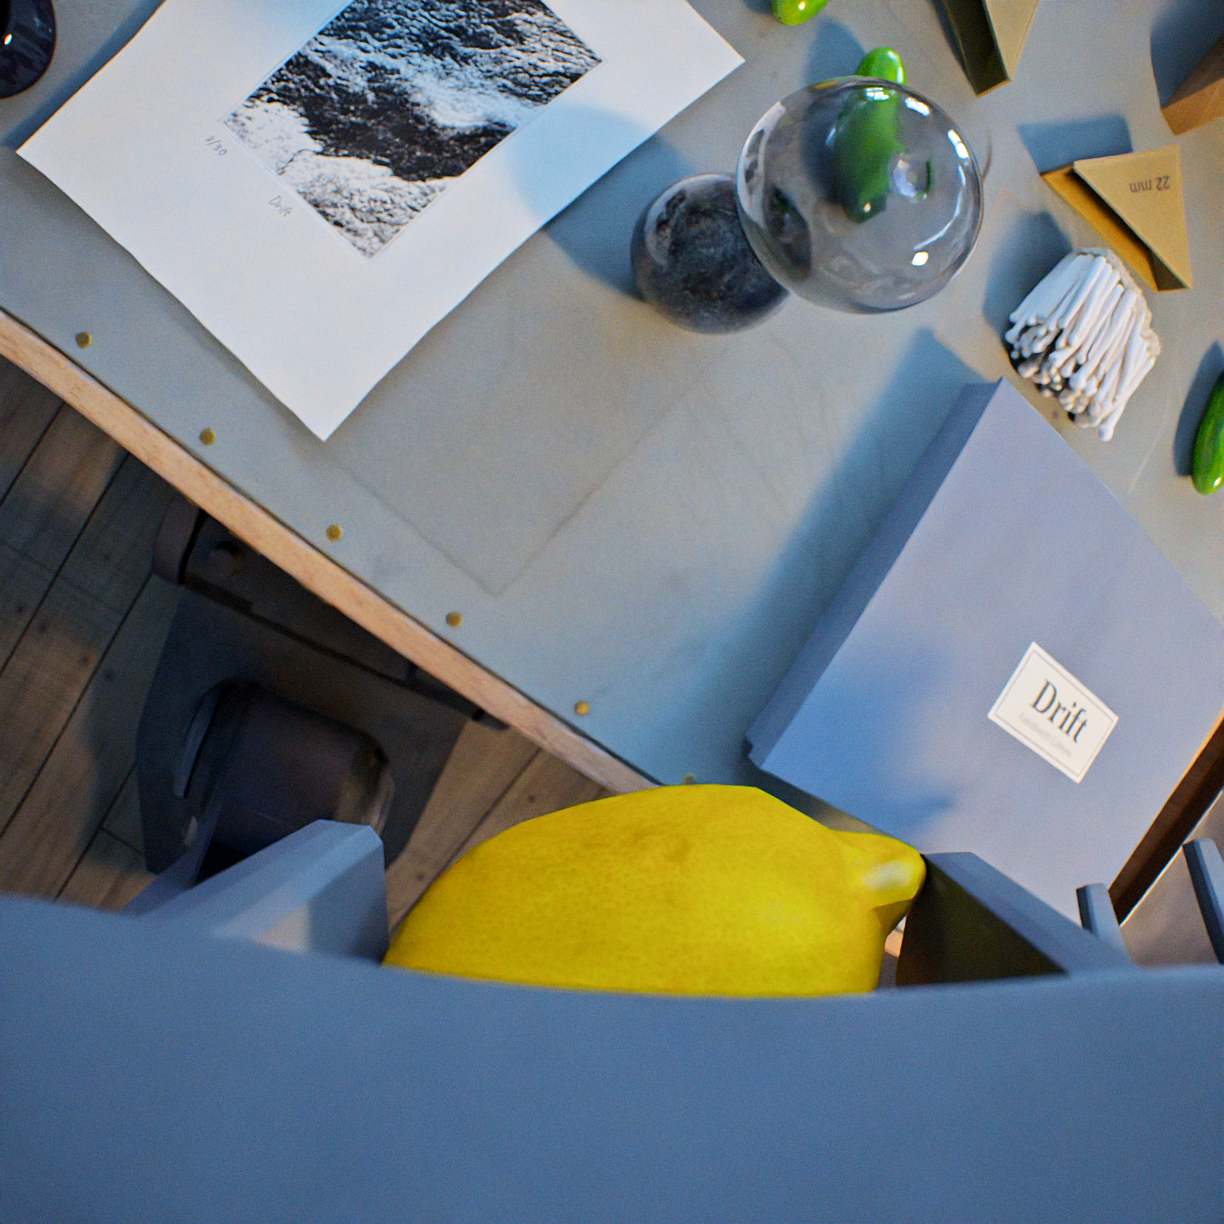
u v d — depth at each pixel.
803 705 0.396
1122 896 0.601
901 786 0.425
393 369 0.347
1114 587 0.436
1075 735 0.455
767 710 0.428
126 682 1.167
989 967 0.069
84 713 1.157
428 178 0.328
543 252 0.350
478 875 0.085
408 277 0.336
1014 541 0.407
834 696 0.399
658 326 0.372
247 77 0.294
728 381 0.387
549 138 0.336
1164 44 0.403
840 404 0.404
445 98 0.319
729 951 0.072
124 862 1.230
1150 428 0.464
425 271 0.337
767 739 0.405
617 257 0.359
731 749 0.435
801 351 0.392
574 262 0.355
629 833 0.083
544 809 1.408
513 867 0.083
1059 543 0.416
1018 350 0.419
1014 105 0.388
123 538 1.117
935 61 0.371
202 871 0.551
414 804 1.166
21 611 1.092
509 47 0.320
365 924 0.088
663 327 0.373
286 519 0.350
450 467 0.364
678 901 0.075
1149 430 0.465
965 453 0.387
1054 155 0.402
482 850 0.091
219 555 0.939
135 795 1.210
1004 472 0.396
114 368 0.311
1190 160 0.426
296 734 0.645
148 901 0.460
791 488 0.408
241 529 0.346
